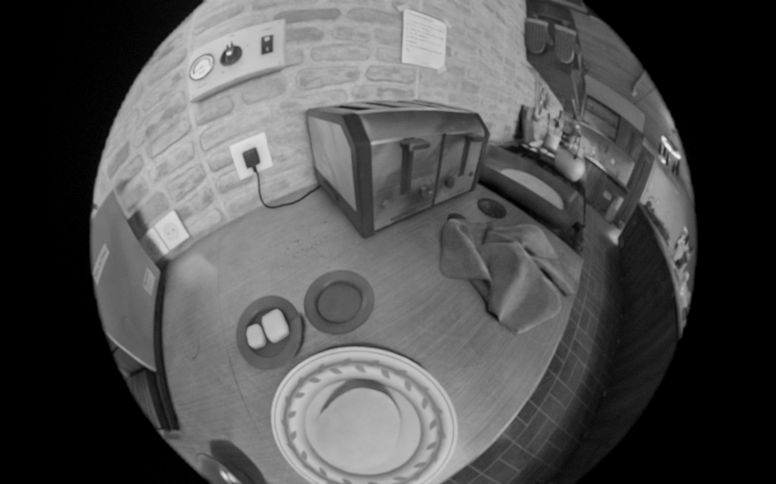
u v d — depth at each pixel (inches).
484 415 5.22
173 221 8.74
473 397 5.96
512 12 11.64
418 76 16.97
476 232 13.33
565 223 13.11
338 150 9.75
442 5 9.66
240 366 6.01
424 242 12.63
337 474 2.86
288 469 2.63
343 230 13.24
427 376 6.24
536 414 22.20
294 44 8.11
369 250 12.00
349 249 12.01
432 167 11.93
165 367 3.31
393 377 6.30
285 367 6.61
